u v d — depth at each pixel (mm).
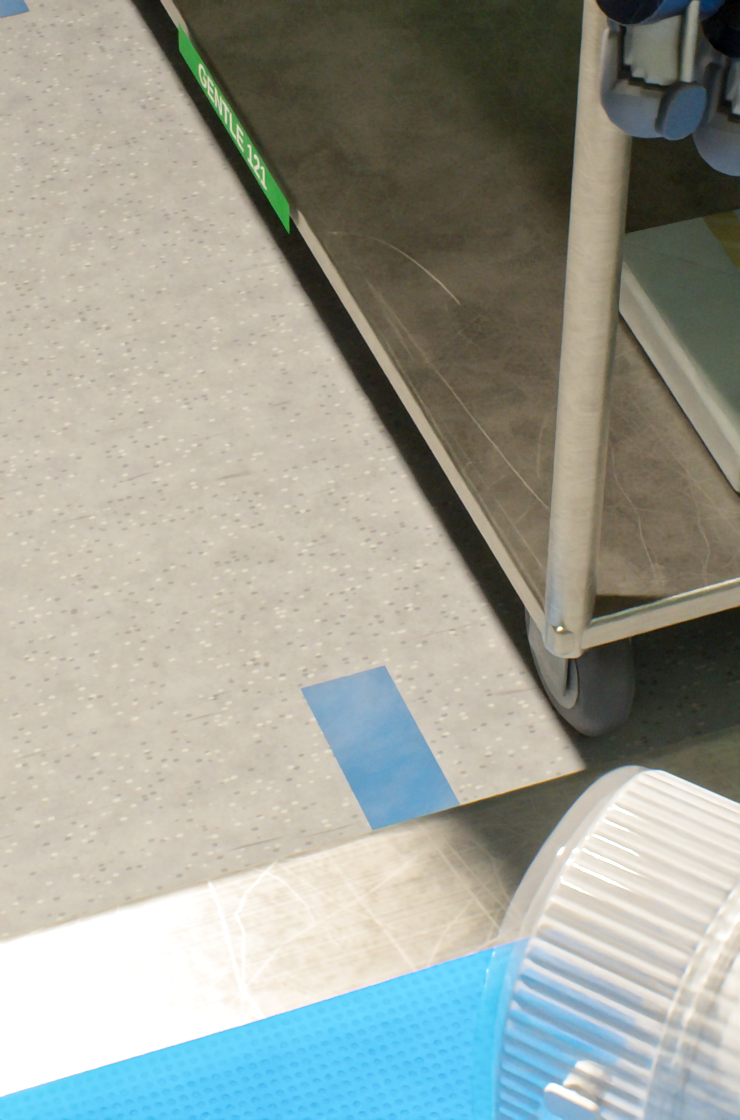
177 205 2071
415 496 1854
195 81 2178
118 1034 470
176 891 491
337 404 1918
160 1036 469
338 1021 470
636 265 1739
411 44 1963
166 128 2136
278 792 1680
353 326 1974
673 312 1707
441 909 487
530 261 1797
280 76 1939
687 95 438
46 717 1724
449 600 1788
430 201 1841
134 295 2001
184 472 1873
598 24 1341
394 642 1763
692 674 1741
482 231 1818
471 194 1845
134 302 1995
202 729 1715
